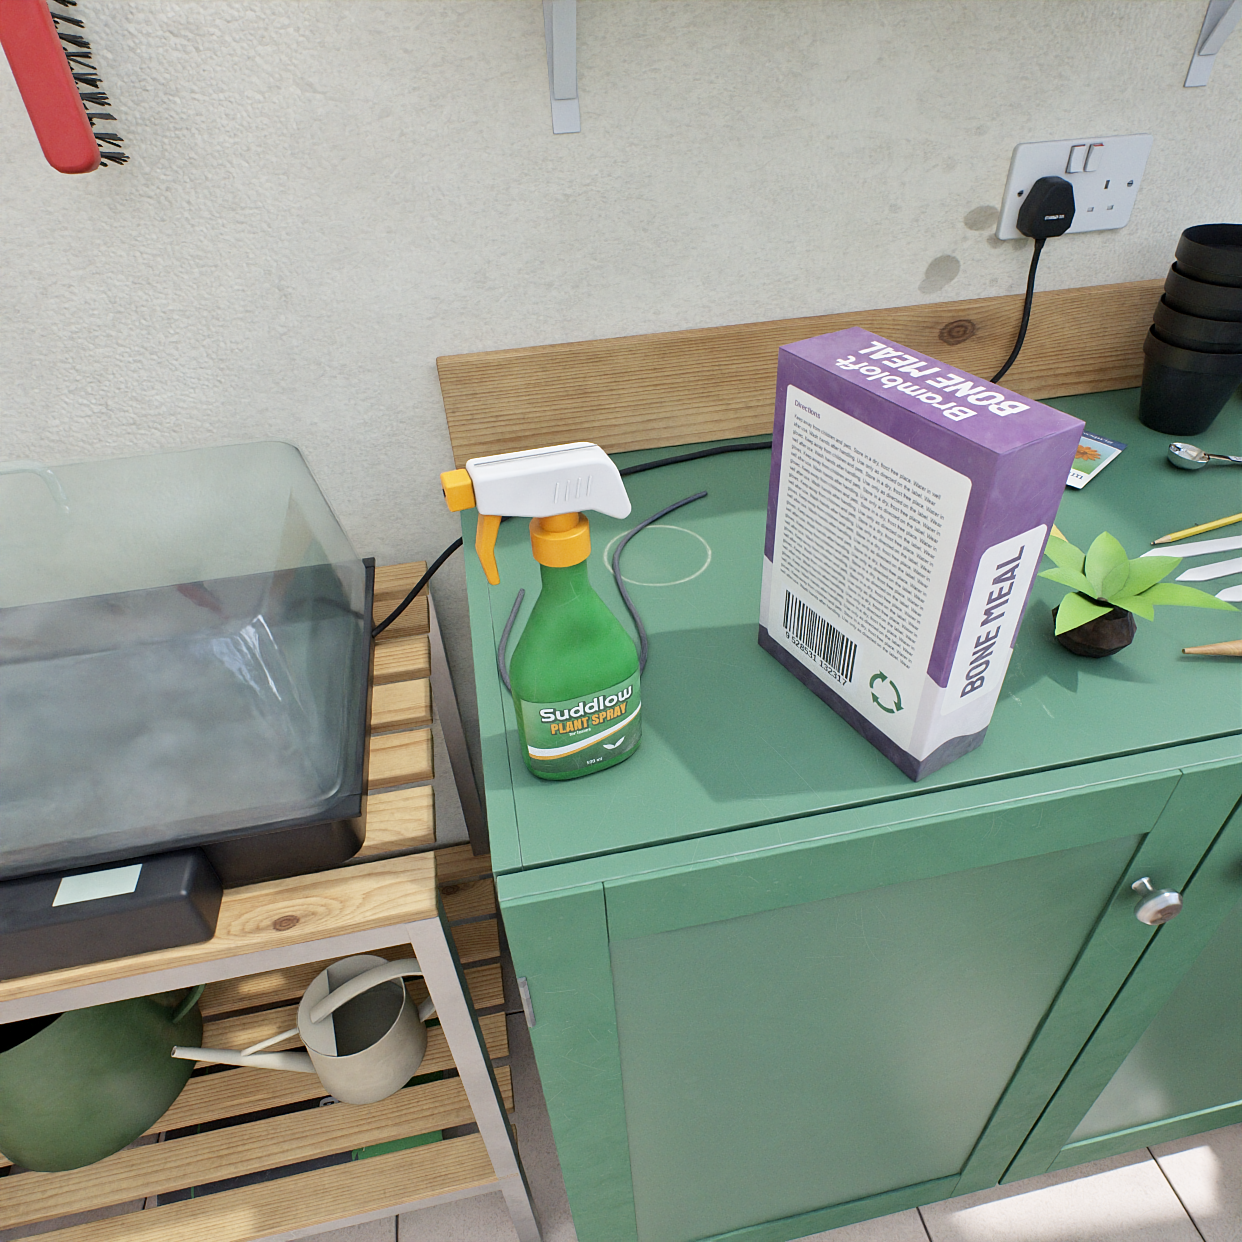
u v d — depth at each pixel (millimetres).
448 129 724
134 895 560
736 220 817
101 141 681
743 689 628
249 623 835
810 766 569
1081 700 608
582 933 530
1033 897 628
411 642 842
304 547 936
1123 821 579
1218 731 581
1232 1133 1167
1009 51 775
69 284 737
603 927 531
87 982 584
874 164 811
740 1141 804
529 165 753
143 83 664
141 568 913
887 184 825
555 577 480
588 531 473
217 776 687
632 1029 627
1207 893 673
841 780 558
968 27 756
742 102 756
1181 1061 919
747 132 772
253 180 718
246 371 811
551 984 559
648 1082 687
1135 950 711
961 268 892
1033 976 711
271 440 856
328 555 948
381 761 720
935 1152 940
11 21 567
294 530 922
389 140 720
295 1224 895
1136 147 842
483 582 744
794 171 800
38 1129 885
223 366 804
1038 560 480
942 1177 999
